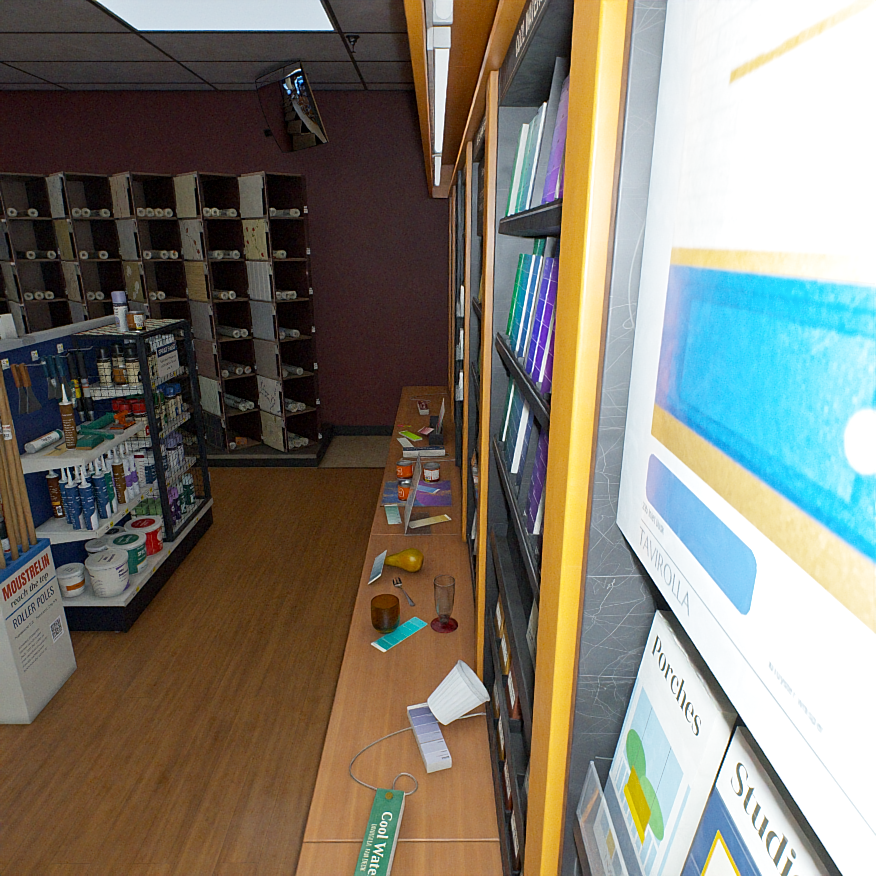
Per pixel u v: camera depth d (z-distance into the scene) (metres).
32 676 2.412
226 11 3.317
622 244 0.366
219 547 3.784
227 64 4.298
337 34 3.679
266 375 5.014
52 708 2.481
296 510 4.303
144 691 2.574
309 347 5.094
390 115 5.096
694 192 0.293
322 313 5.598
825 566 0.195
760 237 0.234
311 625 3.015
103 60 4.200
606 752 0.486
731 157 0.256
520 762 0.970
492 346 1.157
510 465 1.016
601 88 0.354
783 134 0.218
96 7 3.251
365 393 5.833
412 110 5.085
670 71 0.322
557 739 0.500
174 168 5.214
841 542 0.187
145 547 3.165
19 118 5.091
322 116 5.096
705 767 0.357
